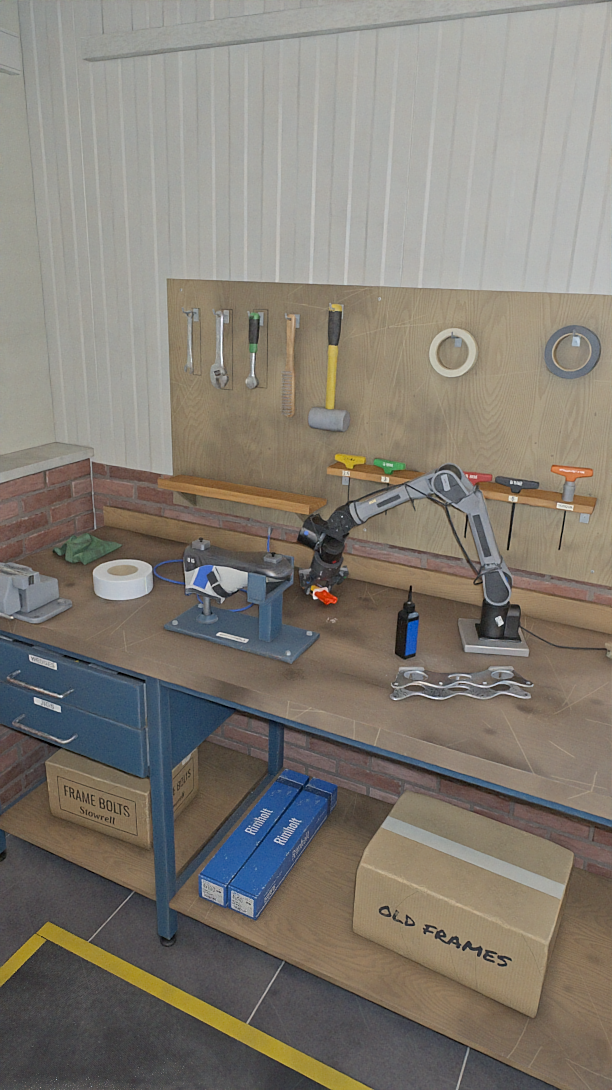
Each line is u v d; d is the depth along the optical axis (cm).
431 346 174.5
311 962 175.4
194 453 220.2
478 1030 160.8
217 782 236.6
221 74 186.0
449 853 179.2
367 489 198.2
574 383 167.2
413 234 176.4
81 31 199.4
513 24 154.7
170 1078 164.0
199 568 171.2
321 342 191.6
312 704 147.4
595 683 158.9
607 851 202.5
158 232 207.6
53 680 181.3
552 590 187.5
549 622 187.0
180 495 227.3
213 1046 171.1
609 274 160.8
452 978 171.7
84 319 228.3
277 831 206.1
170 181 200.8
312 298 189.1
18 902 208.8
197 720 189.7
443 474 163.2
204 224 200.1
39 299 231.4
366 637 175.8
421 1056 171.0
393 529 198.3
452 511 189.3
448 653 169.6
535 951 157.8
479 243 170.8
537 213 163.3
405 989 169.5
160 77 193.5
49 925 201.1
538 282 167.3
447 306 174.6
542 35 153.3
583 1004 167.4
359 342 187.0
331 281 189.0
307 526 180.0
